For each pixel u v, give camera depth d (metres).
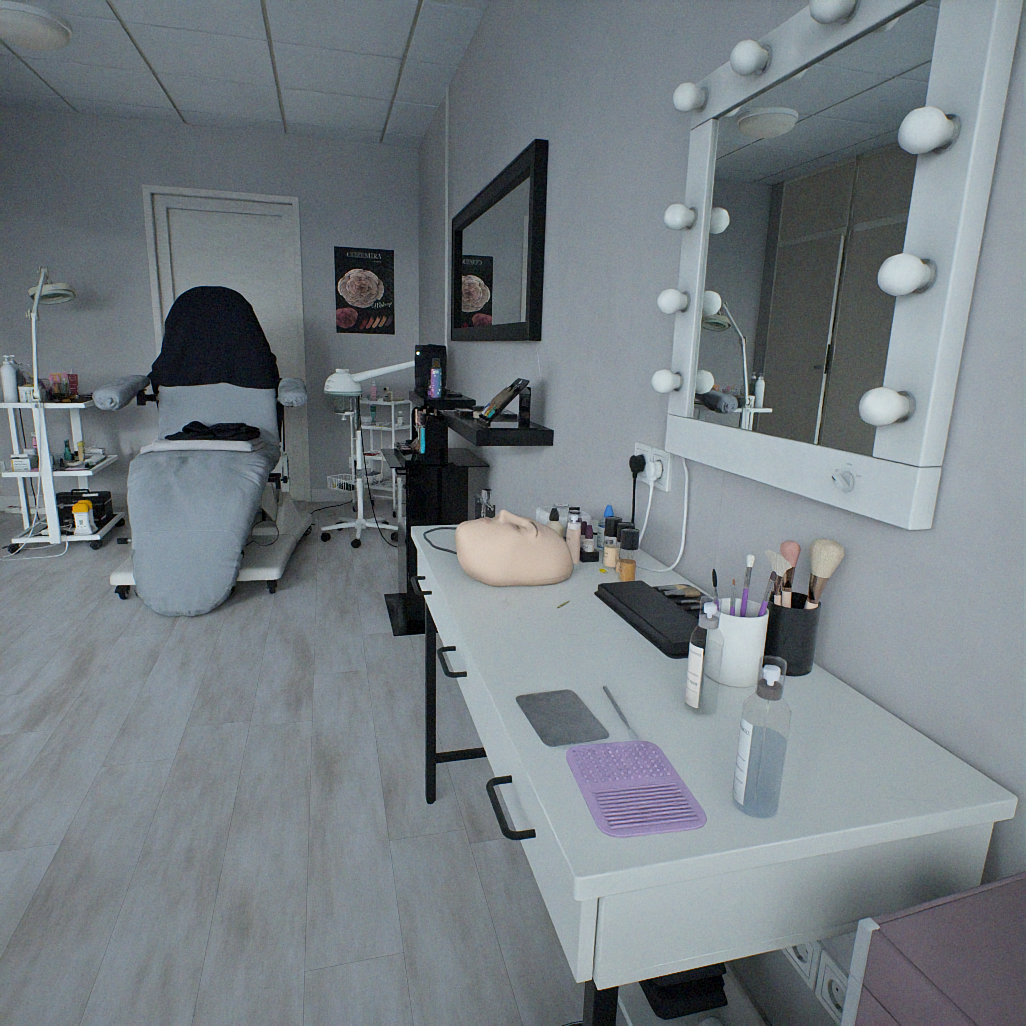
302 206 4.804
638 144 1.538
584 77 1.833
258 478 3.318
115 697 2.344
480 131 3.022
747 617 0.970
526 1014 1.273
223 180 4.644
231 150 4.615
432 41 3.175
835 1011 0.998
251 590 3.384
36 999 1.271
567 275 2.012
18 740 2.079
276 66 3.523
